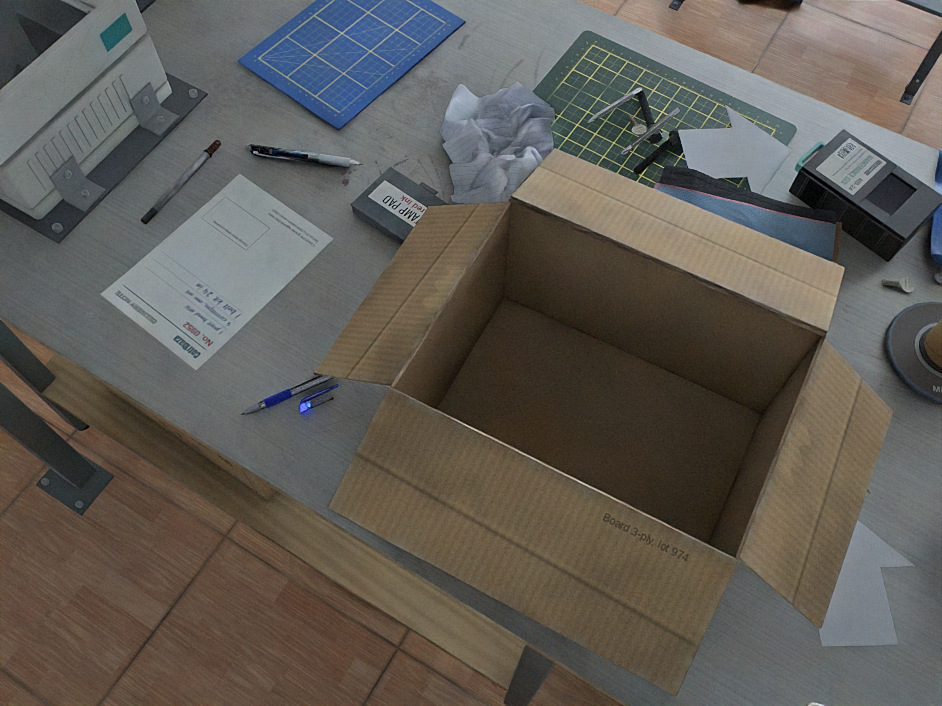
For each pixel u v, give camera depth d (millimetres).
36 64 870
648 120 1038
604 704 1541
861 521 828
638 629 636
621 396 881
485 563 661
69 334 912
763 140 1034
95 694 1539
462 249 775
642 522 648
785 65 2269
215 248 964
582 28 1130
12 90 857
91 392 1593
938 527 826
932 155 1038
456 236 794
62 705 1530
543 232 802
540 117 1017
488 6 1147
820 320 732
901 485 845
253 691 1545
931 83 2245
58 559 1650
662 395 882
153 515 1691
